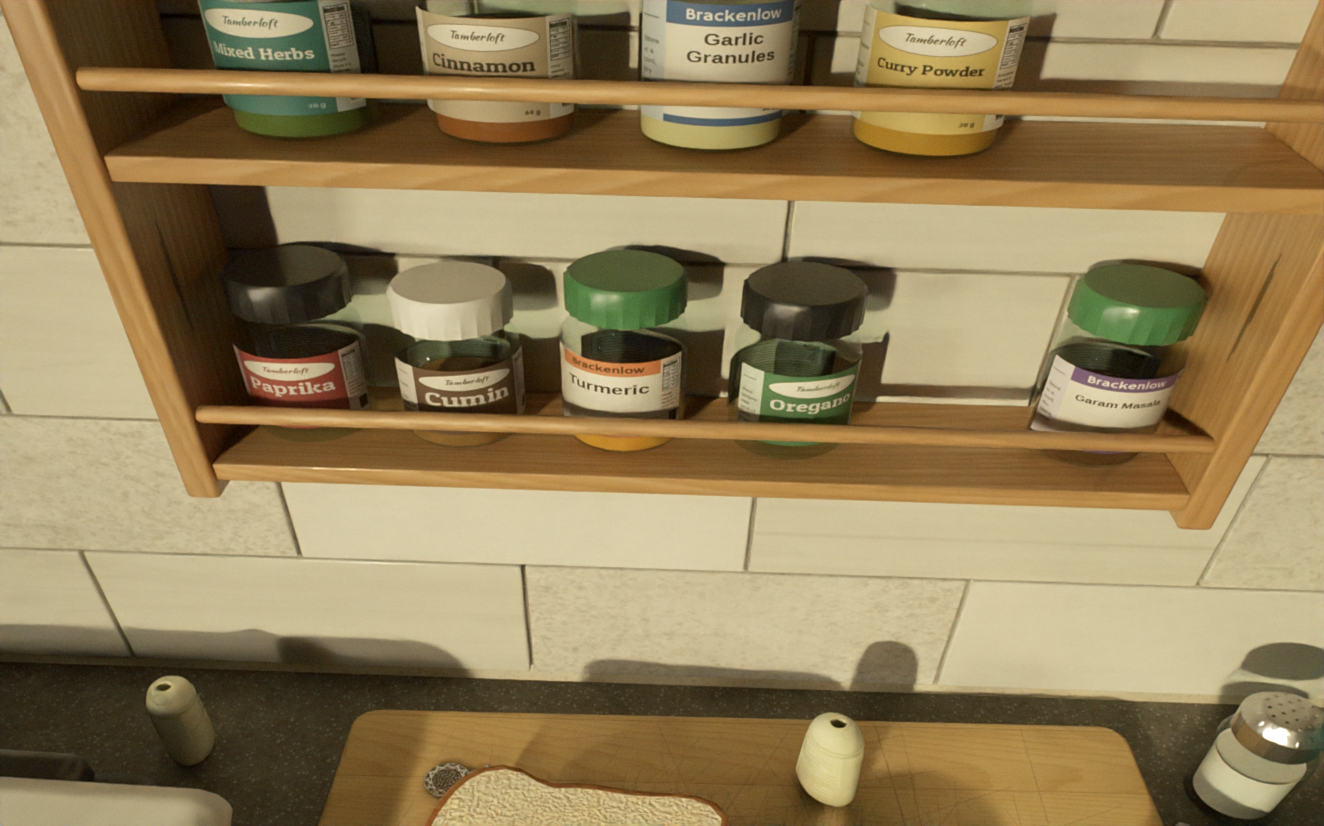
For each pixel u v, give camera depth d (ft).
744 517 1.672
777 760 1.758
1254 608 1.780
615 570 1.769
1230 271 1.265
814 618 1.835
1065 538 1.681
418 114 1.190
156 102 1.164
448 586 1.808
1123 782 1.734
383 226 1.338
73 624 1.912
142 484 1.666
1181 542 1.679
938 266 1.353
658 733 1.801
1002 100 0.996
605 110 1.215
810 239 1.332
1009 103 0.997
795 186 1.060
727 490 1.350
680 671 1.951
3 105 1.245
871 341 1.434
